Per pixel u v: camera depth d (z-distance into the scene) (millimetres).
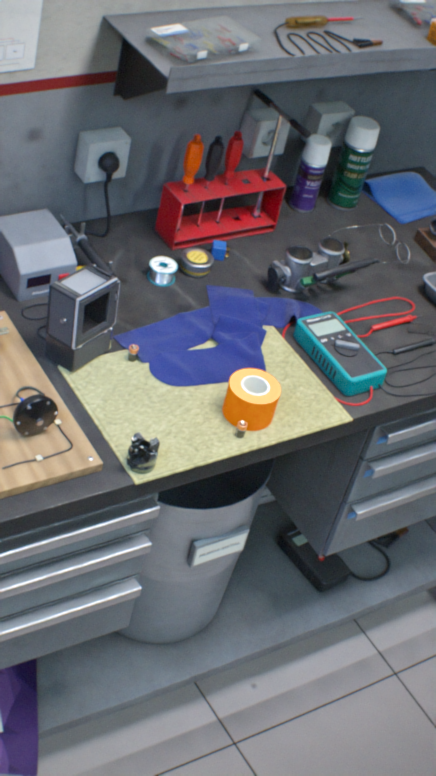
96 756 2403
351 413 1980
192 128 2242
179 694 2560
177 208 2175
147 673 2384
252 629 2519
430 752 2557
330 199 2455
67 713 2277
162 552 2214
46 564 1846
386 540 2786
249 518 2260
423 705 2652
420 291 2287
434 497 2412
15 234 2027
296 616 2567
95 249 2169
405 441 2183
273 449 1907
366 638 2771
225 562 2305
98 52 2004
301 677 2653
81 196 2215
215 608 2467
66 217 2232
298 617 2566
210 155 2153
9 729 2221
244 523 2248
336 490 2243
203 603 2380
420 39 2134
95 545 1890
